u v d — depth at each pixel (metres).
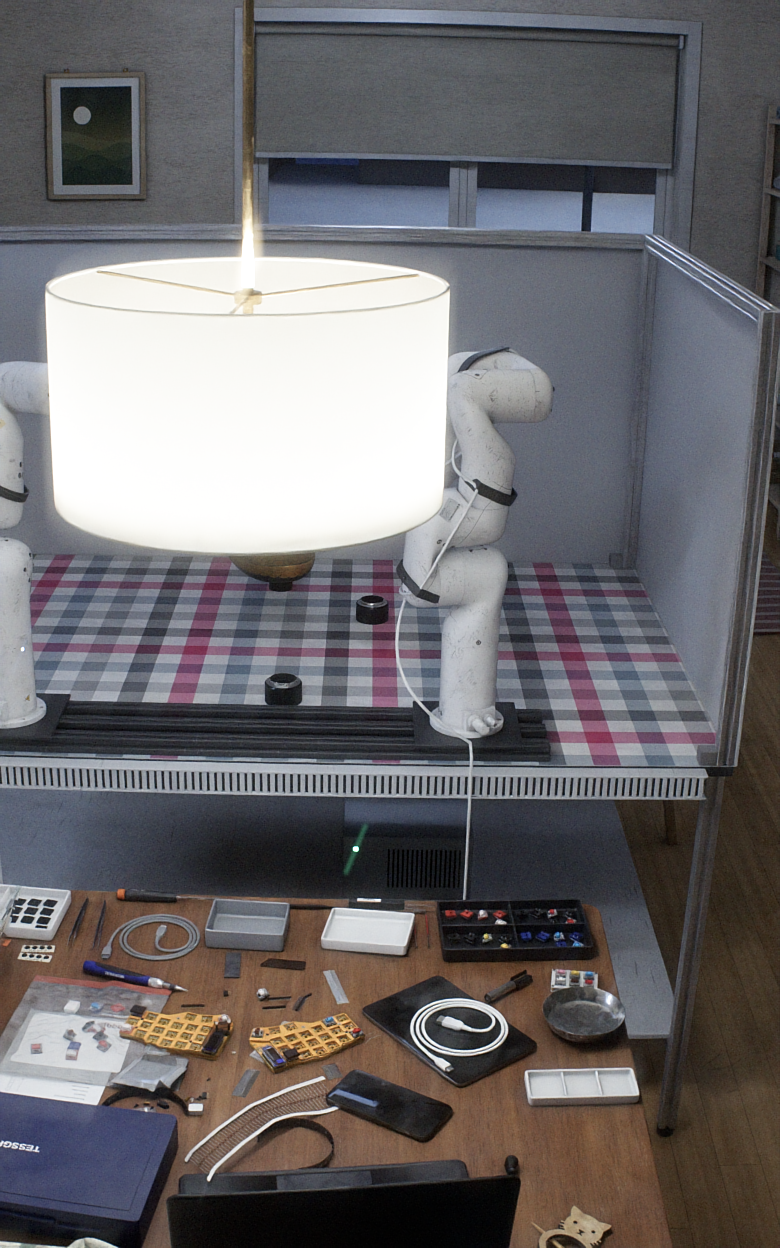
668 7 6.409
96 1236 1.485
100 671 2.798
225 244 3.200
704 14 6.416
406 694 2.726
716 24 6.430
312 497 1.344
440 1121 1.687
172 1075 1.747
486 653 2.441
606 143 6.718
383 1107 1.709
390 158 6.752
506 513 2.352
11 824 3.413
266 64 6.622
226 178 6.712
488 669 2.455
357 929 2.082
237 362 1.288
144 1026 1.849
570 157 6.744
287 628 3.027
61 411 1.401
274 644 2.944
